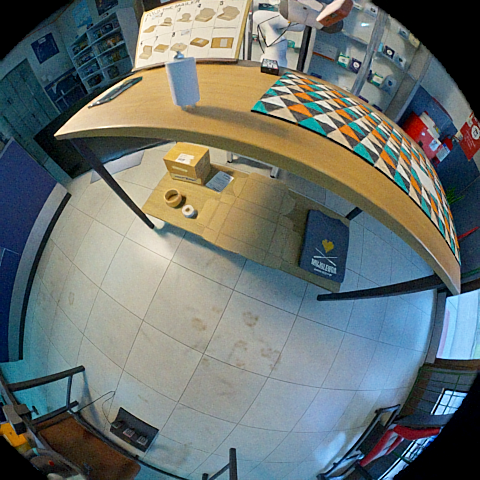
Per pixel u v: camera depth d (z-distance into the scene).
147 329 0.830
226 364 0.761
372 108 0.249
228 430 0.602
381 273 0.852
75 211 1.117
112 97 0.255
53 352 0.732
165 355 0.783
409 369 0.518
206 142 0.184
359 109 0.216
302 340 0.778
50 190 0.910
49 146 0.741
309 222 0.755
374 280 0.843
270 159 0.170
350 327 0.768
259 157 0.174
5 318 0.519
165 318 0.850
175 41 0.242
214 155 1.192
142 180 1.151
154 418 0.630
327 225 0.757
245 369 0.747
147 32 0.200
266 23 0.232
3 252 0.541
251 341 0.797
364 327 0.753
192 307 0.866
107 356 0.767
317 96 0.213
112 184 0.567
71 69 0.809
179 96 0.159
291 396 0.665
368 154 0.154
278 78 0.250
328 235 0.737
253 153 0.173
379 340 0.701
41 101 1.146
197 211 0.836
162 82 0.259
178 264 0.941
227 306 0.861
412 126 0.437
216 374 0.744
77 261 0.971
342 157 0.155
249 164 1.150
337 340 0.753
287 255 0.740
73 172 1.151
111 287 0.909
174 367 0.760
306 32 0.322
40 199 0.835
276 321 0.823
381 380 0.576
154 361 0.770
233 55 0.263
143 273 0.931
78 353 0.756
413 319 0.684
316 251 0.713
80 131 0.223
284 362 0.745
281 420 0.606
